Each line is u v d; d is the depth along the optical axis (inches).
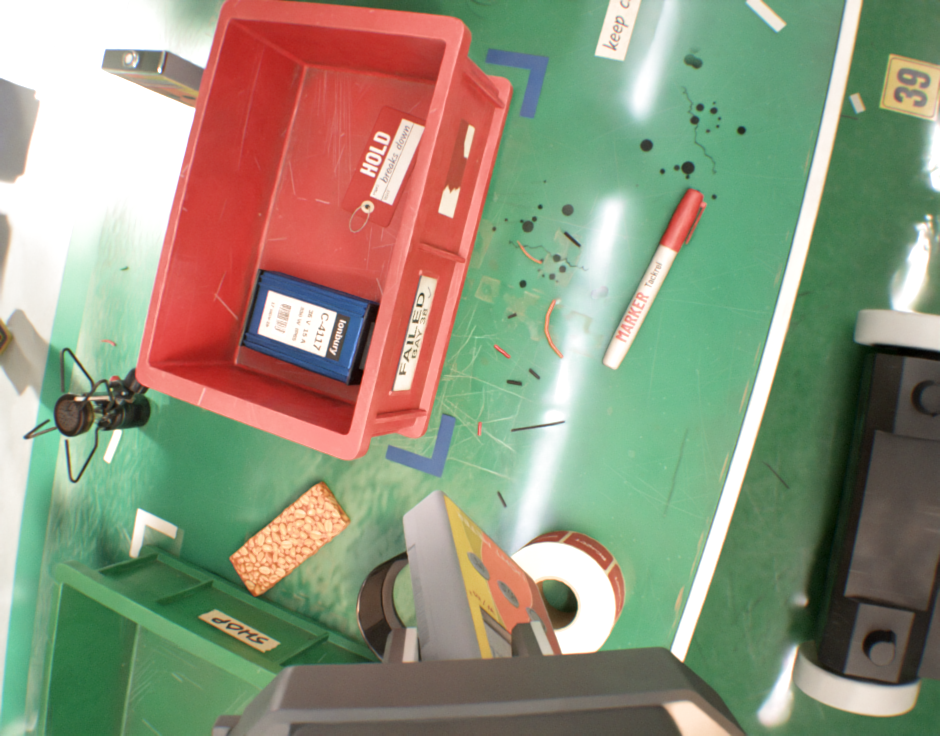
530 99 24.06
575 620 22.09
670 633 22.84
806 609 50.05
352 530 26.60
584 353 23.66
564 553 22.18
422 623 10.28
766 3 21.42
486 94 22.54
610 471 23.44
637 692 6.51
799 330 50.06
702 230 22.33
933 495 40.51
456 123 21.74
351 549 26.63
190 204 23.52
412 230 20.49
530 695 6.59
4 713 33.57
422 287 22.68
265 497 27.83
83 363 30.91
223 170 24.44
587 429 23.67
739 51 21.77
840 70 20.74
